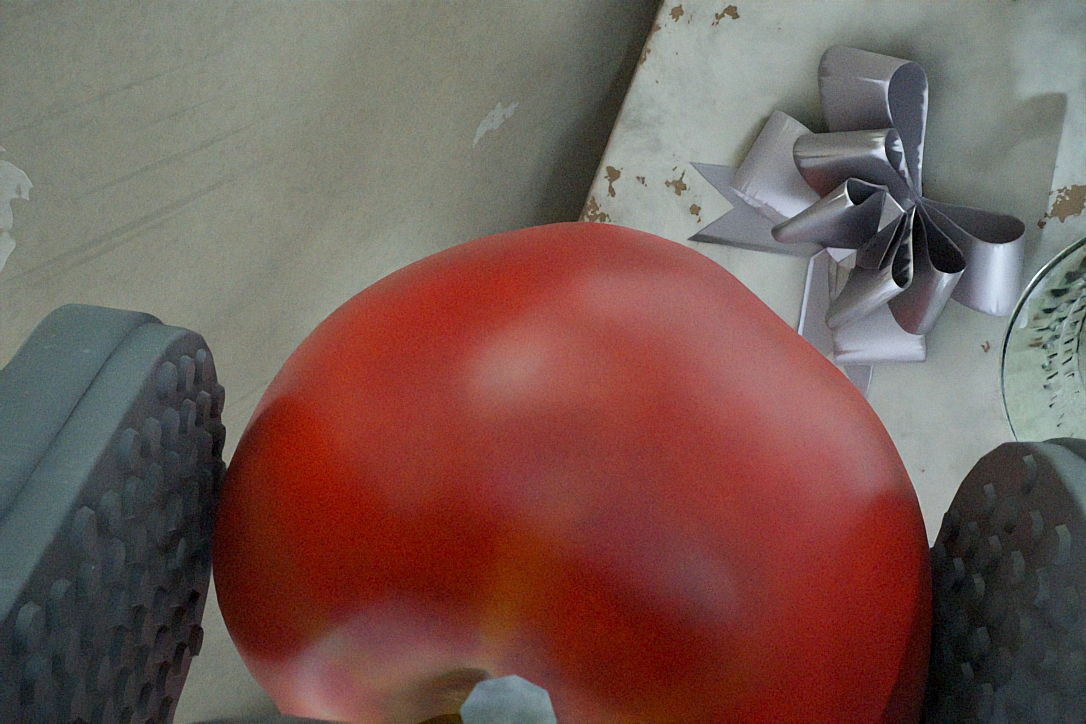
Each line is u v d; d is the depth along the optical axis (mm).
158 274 393
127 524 85
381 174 461
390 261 501
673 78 464
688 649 84
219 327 434
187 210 387
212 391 105
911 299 404
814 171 408
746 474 87
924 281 395
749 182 439
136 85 342
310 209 438
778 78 439
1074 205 391
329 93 410
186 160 374
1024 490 94
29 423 78
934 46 403
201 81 360
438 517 85
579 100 551
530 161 547
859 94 401
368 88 425
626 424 86
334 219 453
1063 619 85
